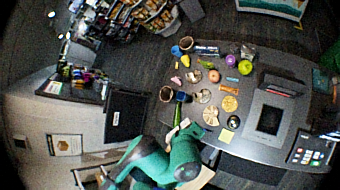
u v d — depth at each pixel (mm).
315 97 234
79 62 5012
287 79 308
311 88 263
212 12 1745
